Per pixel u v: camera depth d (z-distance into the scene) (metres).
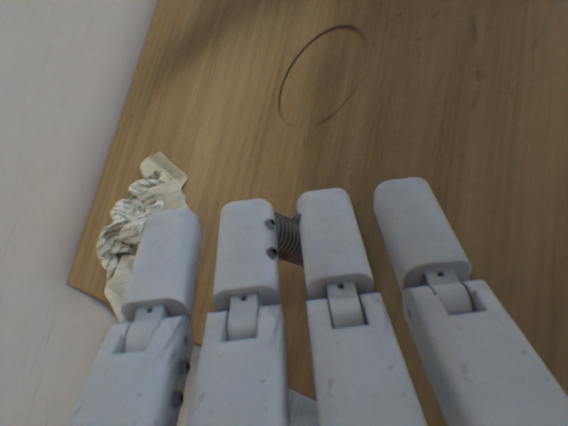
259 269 0.081
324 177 0.243
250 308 0.077
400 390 0.055
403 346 0.175
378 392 0.056
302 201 0.095
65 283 0.545
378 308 0.069
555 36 0.168
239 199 0.301
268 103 0.312
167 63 0.510
